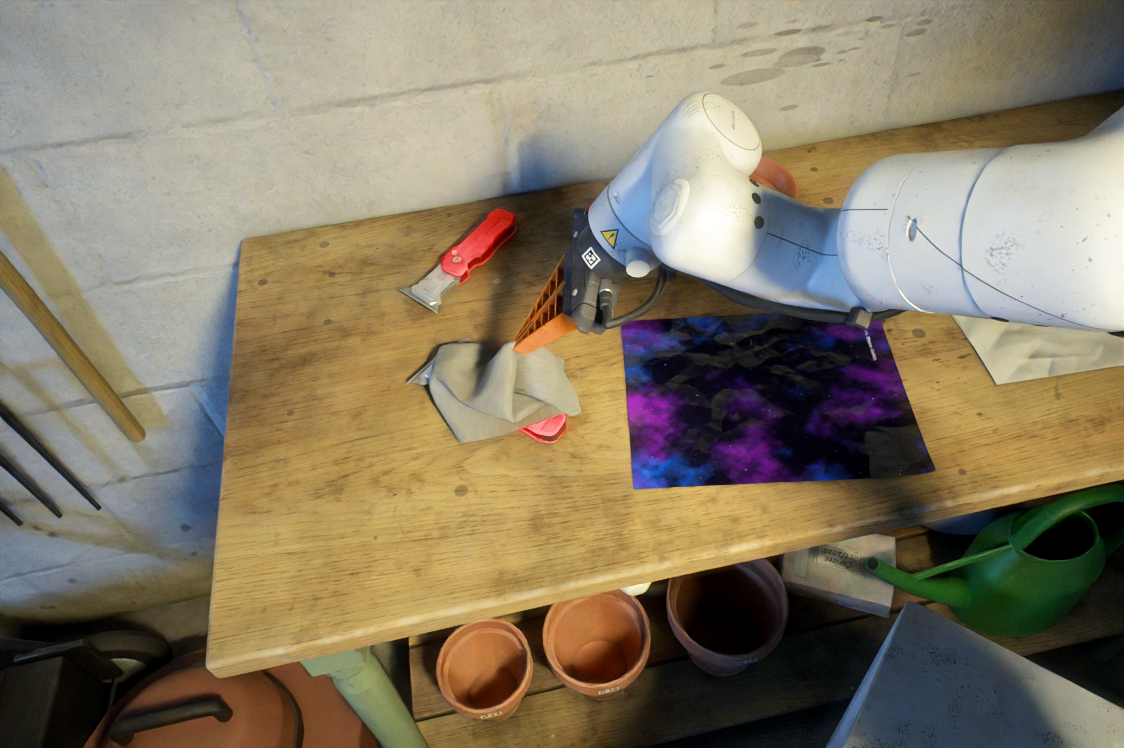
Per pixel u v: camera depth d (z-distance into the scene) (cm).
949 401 84.1
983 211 38.4
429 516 78.1
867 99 109.8
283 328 94.5
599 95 101.0
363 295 97.4
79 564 149.4
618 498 78.4
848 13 100.1
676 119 60.5
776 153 111.3
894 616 139.2
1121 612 138.0
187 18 84.9
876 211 43.4
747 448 81.2
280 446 84.0
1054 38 109.1
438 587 73.5
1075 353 86.9
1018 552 124.3
